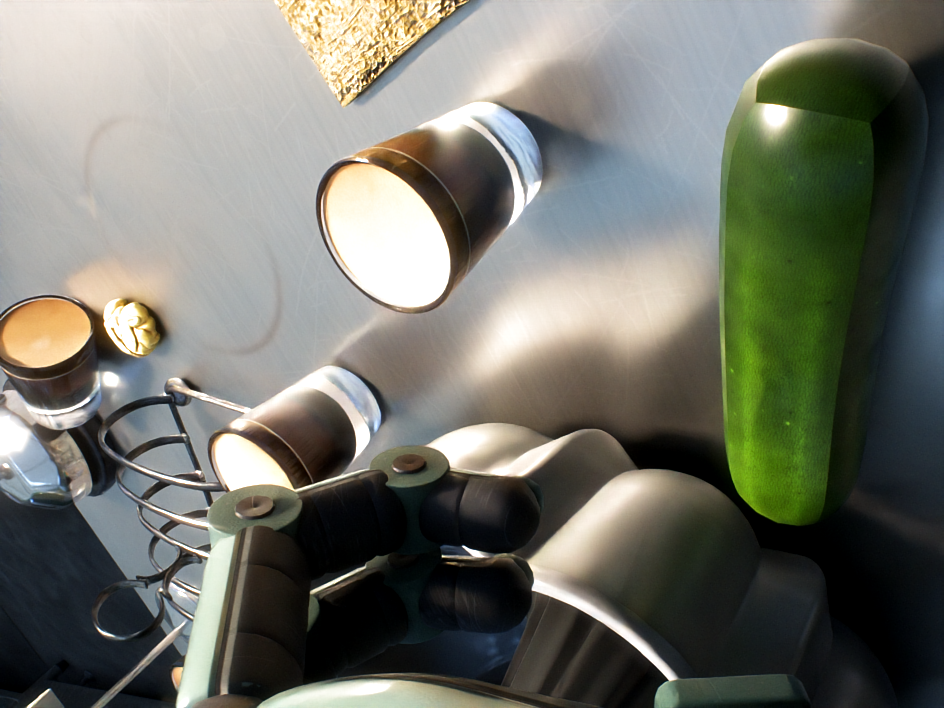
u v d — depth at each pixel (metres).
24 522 3.300
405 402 0.461
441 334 0.425
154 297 0.528
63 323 0.563
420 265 0.320
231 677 0.125
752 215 0.257
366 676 0.115
